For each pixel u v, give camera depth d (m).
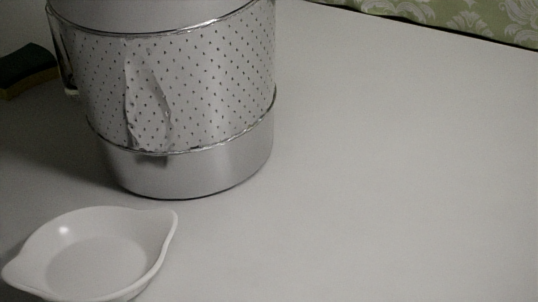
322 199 1.368
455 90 1.522
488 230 1.298
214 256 1.305
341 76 1.572
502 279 1.233
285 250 1.302
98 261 1.307
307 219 1.342
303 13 1.715
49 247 1.323
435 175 1.385
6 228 1.377
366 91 1.538
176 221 1.300
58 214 1.390
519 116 1.464
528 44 1.586
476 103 1.494
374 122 1.481
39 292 1.237
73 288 1.275
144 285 1.262
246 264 1.290
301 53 1.628
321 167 1.417
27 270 1.281
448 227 1.308
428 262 1.265
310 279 1.261
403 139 1.447
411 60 1.589
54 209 1.398
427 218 1.324
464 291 1.225
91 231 1.344
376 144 1.444
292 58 1.619
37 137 1.523
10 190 1.436
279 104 1.532
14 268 1.269
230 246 1.316
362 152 1.433
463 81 1.537
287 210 1.358
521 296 1.210
